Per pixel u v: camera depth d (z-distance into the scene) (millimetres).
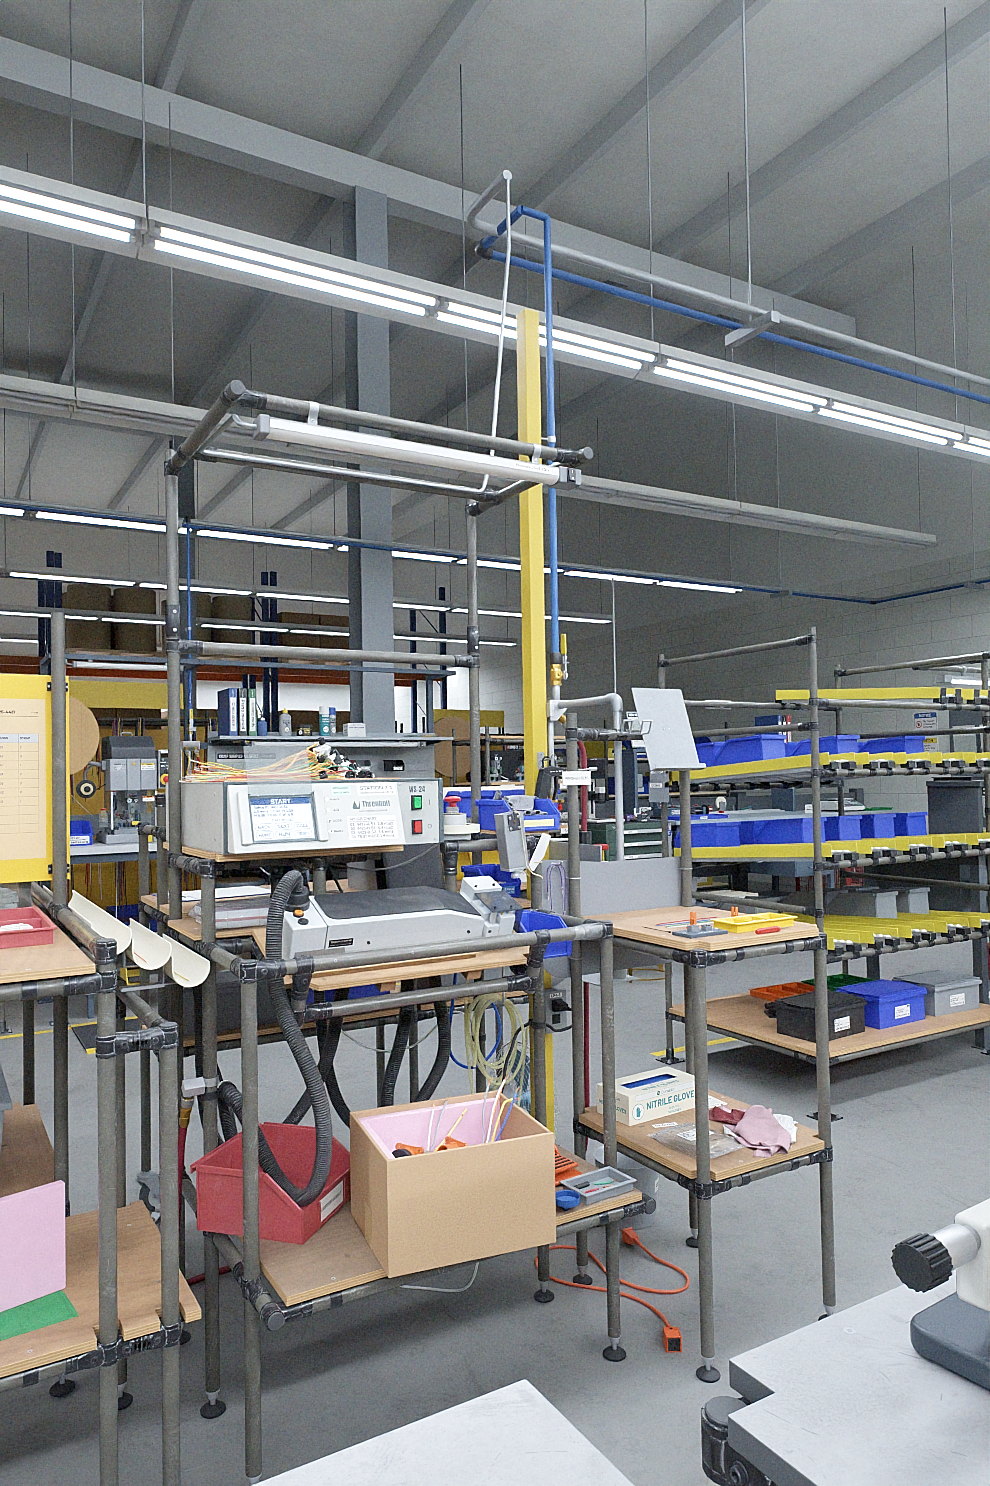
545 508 14961
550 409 2850
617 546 13425
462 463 2049
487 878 2164
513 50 6454
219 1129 3520
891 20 6259
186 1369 2091
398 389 12044
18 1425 1920
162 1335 1565
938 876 4595
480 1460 585
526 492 2790
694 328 10521
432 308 4284
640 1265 2497
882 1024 3844
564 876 2451
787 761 3756
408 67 6584
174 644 2227
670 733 2556
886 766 3746
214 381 11709
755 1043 3807
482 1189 1742
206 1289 1946
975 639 8804
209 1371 1940
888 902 4234
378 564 7139
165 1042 1580
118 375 11491
